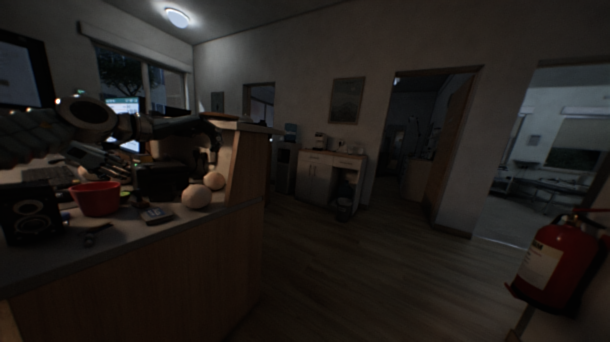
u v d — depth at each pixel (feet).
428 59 6.793
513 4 5.539
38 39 8.273
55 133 0.838
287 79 10.079
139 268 1.548
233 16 9.830
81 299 1.267
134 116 1.147
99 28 9.759
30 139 0.770
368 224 7.379
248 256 2.881
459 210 7.047
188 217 1.937
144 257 1.565
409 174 11.296
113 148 1.249
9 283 1.002
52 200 1.381
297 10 8.830
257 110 22.222
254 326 3.009
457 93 8.523
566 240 2.209
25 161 0.804
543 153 15.067
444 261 5.408
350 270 4.587
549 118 14.606
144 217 1.739
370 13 7.518
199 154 3.385
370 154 8.431
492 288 4.497
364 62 7.933
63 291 1.184
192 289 2.070
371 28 7.587
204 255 2.120
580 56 5.074
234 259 2.600
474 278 4.795
